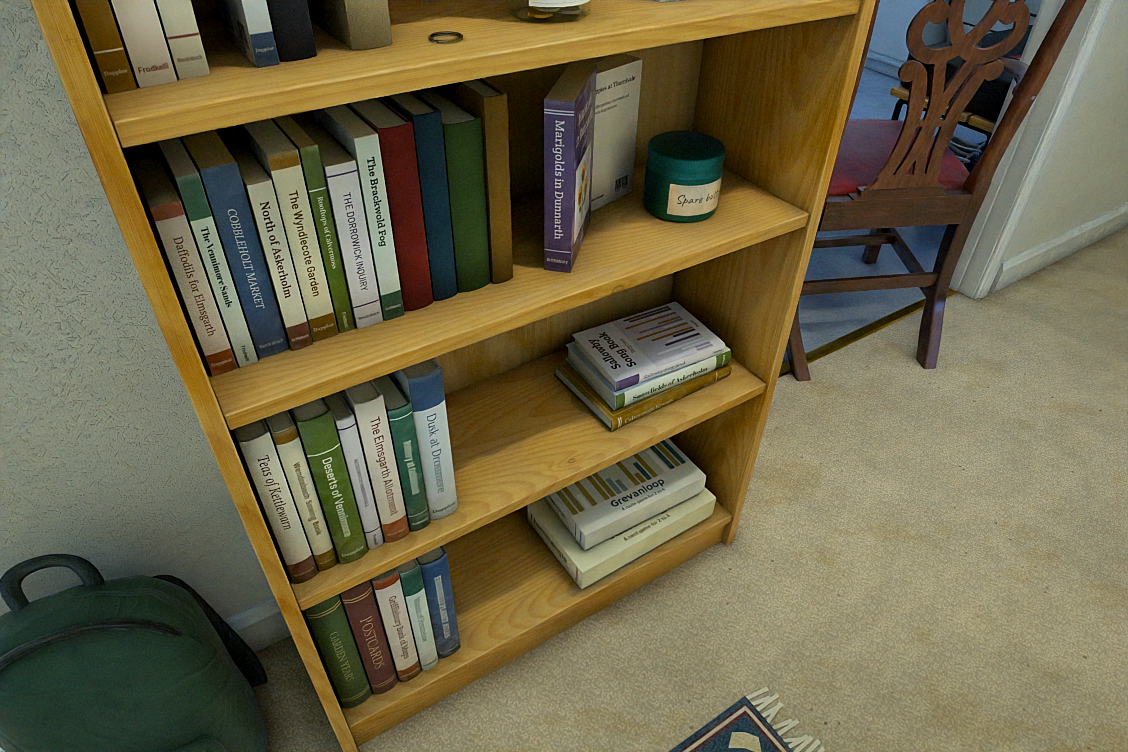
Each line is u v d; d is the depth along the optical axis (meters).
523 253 0.875
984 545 1.437
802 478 1.571
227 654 0.992
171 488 0.984
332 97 0.548
